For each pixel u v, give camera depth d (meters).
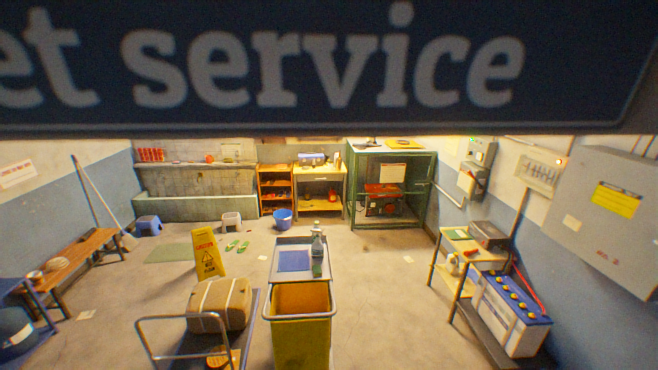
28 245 2.460
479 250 2.297
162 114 0.601
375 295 2.802
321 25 0.550
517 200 2.203
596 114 0.679
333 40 0.564
